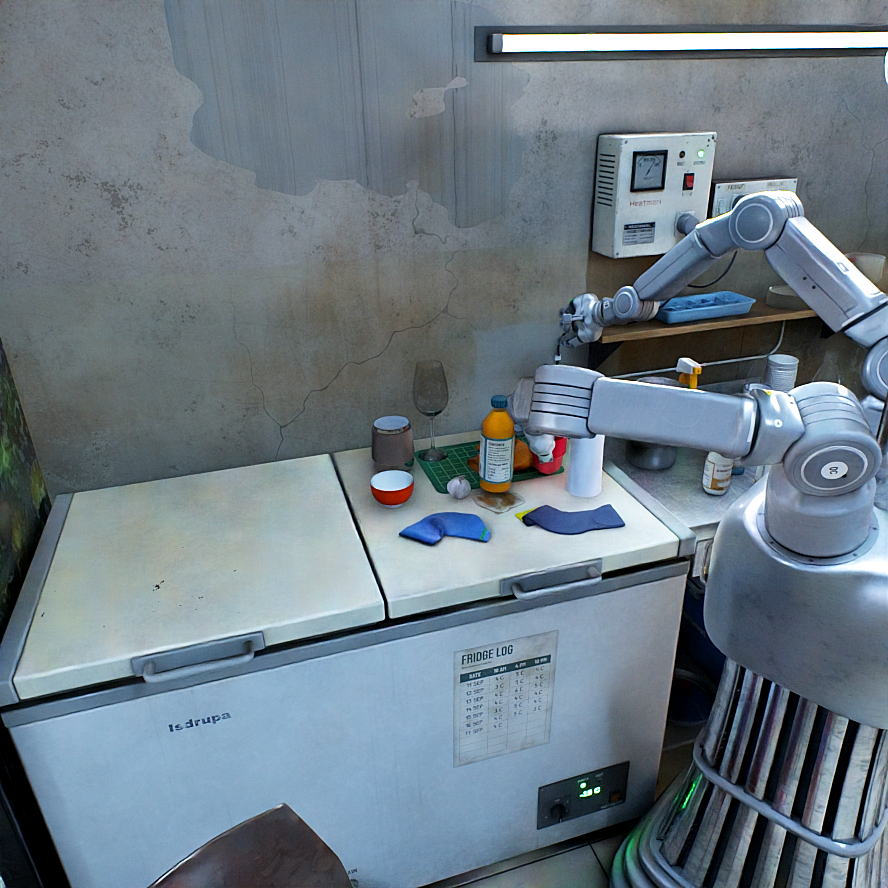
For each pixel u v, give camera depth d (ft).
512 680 4.541
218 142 4.797
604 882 5.368
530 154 5.458
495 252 5.692
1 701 3.509
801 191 6.297
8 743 3.755
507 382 6.200
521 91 5.251
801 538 3.214
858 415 2.932
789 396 3.048
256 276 5.227
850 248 6.703
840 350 7.176
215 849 2.660
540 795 5.073
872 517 3.218
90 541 4.598
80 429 5.297
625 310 4.820
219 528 4.696
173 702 3.850
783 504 3.187
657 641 4.800
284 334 5.459
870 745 3.586
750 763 4.135
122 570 4.298
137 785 4.003
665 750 5.961
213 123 4.743
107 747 3.841
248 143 4.855
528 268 5.830
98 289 4.952
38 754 3.732
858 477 2.953
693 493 5.346
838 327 3.857
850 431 2.835
